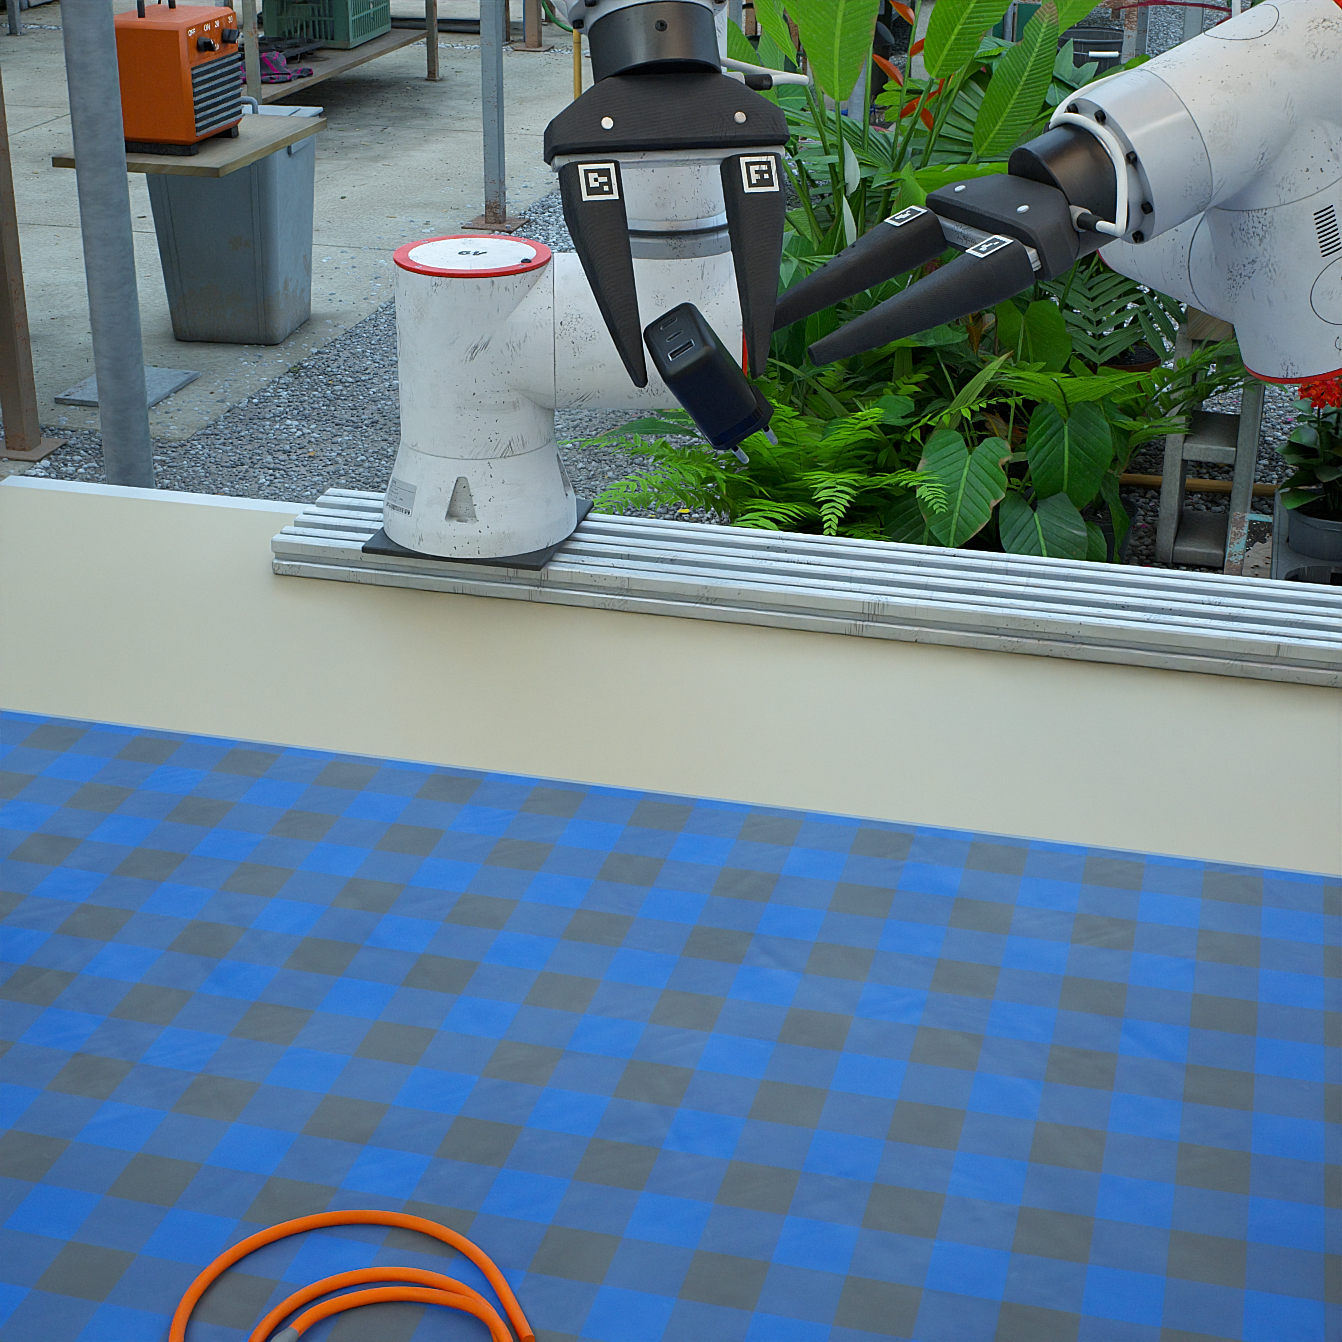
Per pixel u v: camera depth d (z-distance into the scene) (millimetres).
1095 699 1555
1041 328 3406
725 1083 1138
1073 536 3193
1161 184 1089
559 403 1681
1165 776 1450
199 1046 1165
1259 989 1219
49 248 5631
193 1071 1145
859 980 1226
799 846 1362
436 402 1663
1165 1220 1040
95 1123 1104
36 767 1452
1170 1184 1064
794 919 1285
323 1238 1025
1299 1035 1179
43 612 1685
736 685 1573
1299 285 1150
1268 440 4323
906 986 1221
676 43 1074
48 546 1807
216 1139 1093
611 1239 1026
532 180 6350
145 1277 1000
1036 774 1452
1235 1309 983
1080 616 1610
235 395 4536
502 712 1532
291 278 4876
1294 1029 1184
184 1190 1056
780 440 3293
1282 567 2998
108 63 2103
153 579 1745
